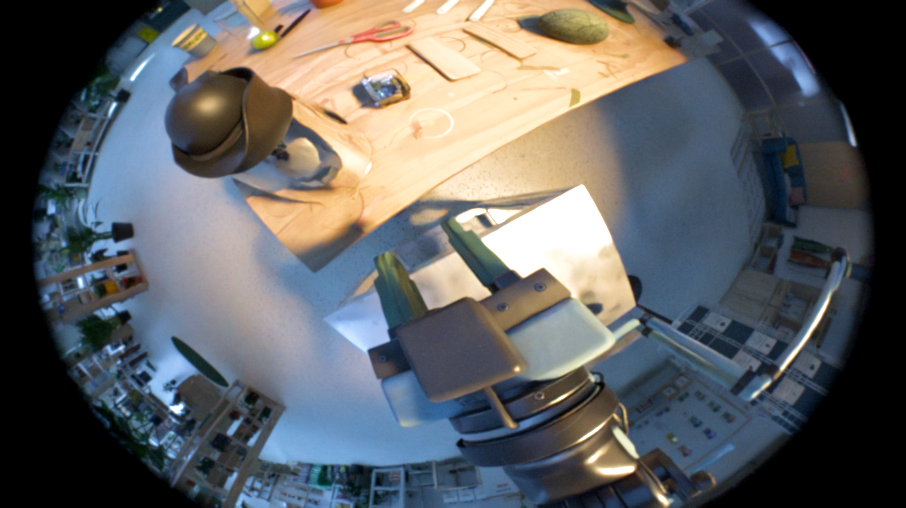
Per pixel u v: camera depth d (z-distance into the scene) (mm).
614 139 1049
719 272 1424
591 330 66
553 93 270
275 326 1072
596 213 334
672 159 1113
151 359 979
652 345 1455
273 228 272
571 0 205
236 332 1053
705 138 1115
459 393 51
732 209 1301
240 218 935
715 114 1081
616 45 249
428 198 1026
